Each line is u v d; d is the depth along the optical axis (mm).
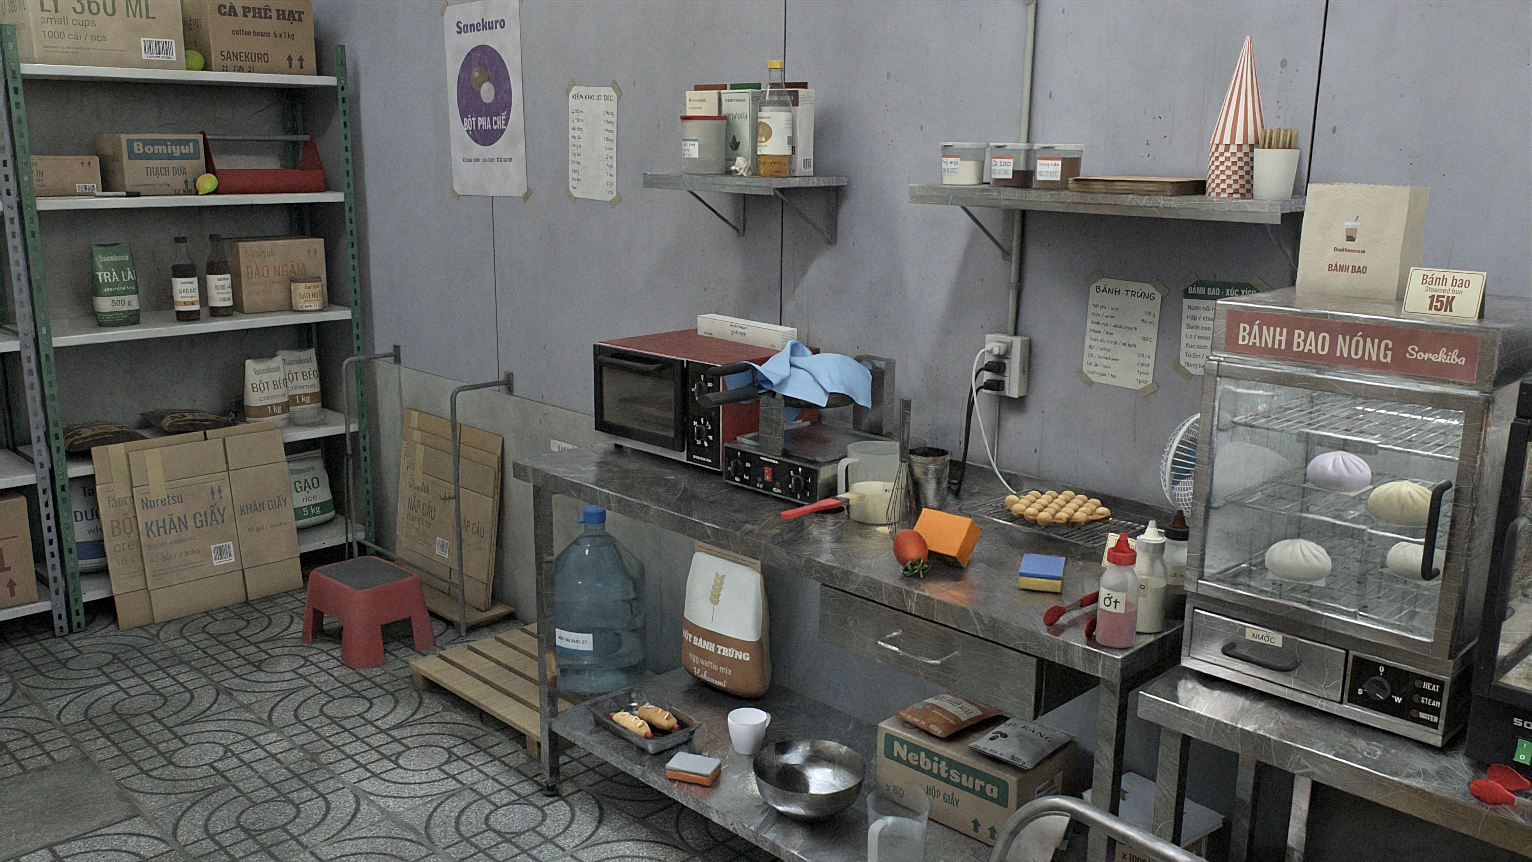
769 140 2679
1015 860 1333
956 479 2691
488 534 4012
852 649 2167
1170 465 2115
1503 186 1914
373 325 4476
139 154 3948
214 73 3953
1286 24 2103
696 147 2806
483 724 3369
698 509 2465
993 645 1950
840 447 2562
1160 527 2367
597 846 2799
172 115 4304
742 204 3064
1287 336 1647
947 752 2488
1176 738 1784
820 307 2944
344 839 2815
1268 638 1724
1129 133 2331
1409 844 2165
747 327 2881
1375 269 1728
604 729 2910
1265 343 1669
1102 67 2349
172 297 4406
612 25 3314
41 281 3708
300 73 4228
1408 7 1968
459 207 3966
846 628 2169
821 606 2204
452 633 3978
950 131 2611
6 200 3609
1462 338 1499
